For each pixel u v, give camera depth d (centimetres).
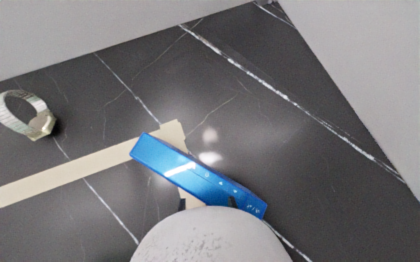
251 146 18.8
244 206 10.9
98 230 16.7
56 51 21.5
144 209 17.1
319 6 19.3
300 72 21.5
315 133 19.0
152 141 12.4
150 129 19.8
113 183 18.0
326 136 18.9
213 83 21.4
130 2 19.3
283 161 18.2
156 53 23.2
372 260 15.2
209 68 22.1
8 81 22.5
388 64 15.0
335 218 16.4
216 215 6.0
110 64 22.8
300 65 21.9
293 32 23.6
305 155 18.3
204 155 18.6
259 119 19.7
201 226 5.4
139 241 16.3
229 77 21.6
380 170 17.6
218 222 5.6
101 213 17.1
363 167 17.7
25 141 19.8
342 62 19.0
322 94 20.5
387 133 17.1
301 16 22.2
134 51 23.4
